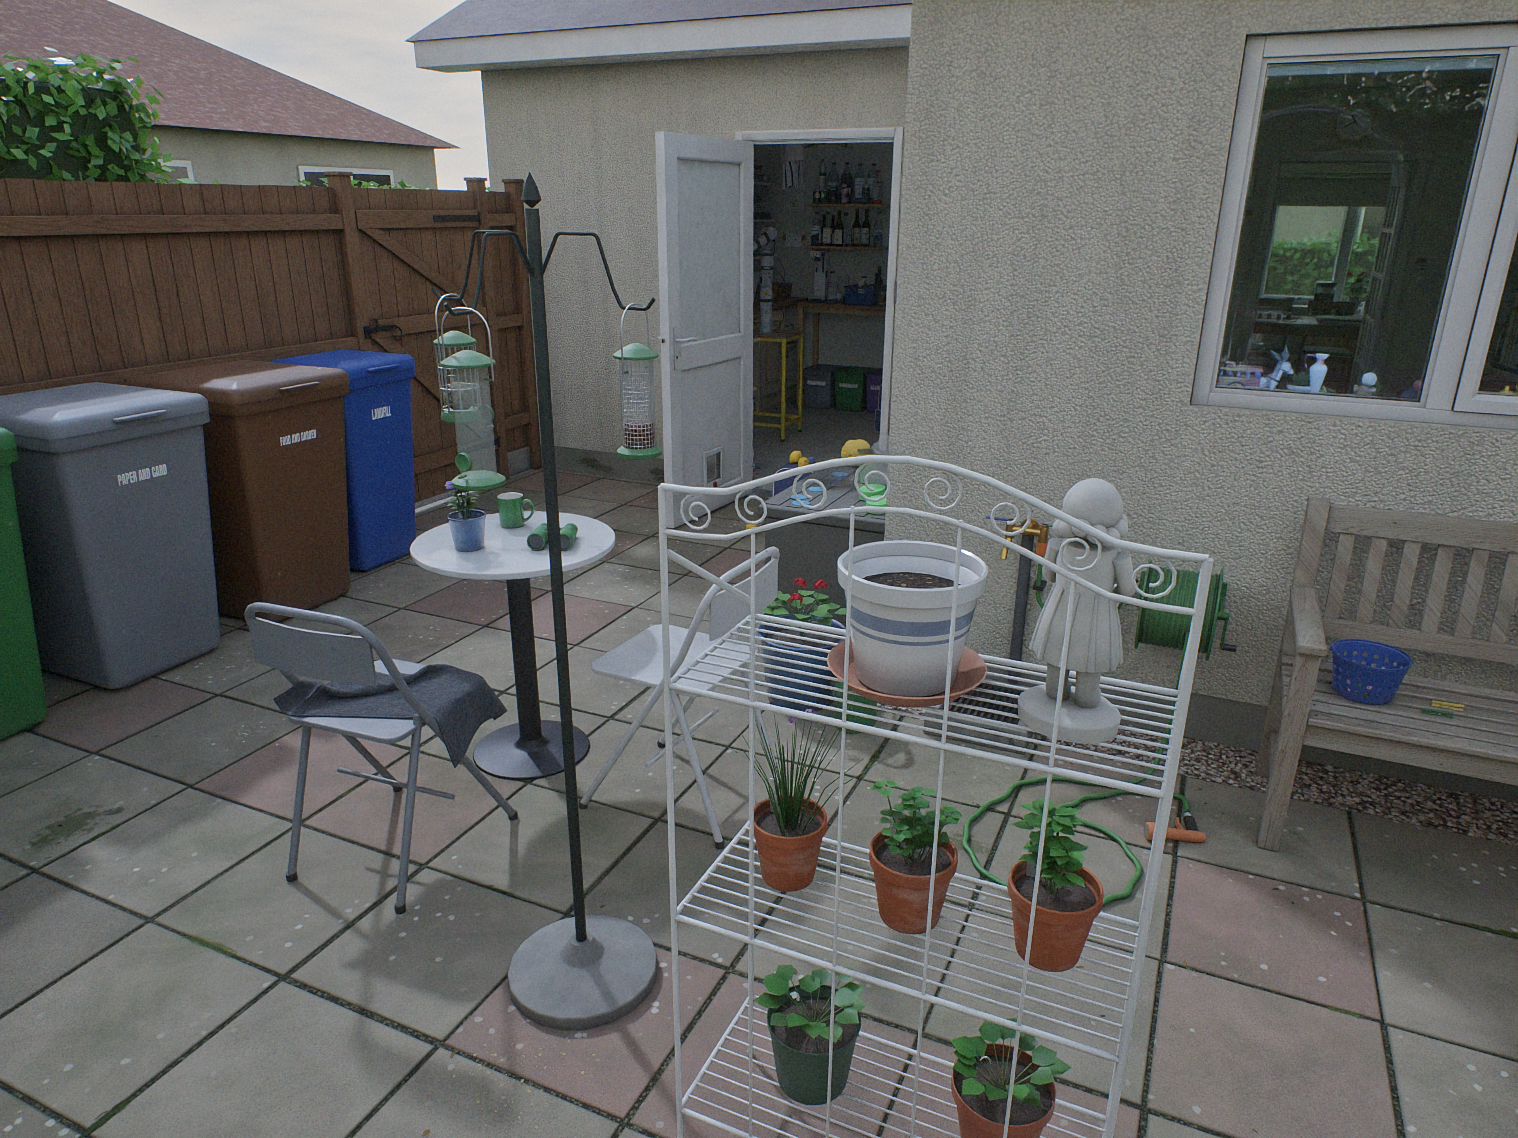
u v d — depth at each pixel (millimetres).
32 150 6672
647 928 2454
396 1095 1987
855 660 1468
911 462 1217
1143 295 3010
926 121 3113
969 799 3001
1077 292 3085
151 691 3623
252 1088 1998
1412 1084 2026
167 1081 2012
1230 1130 1924
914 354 3358
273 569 4094
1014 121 3009
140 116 7280
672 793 1550
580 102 5826
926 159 3148
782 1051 1748
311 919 2473
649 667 2791
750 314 5759
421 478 5775
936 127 3106
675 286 5071
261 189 4585
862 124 5203
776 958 2358
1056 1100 1796
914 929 1581
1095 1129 1923
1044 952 1495
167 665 3749
